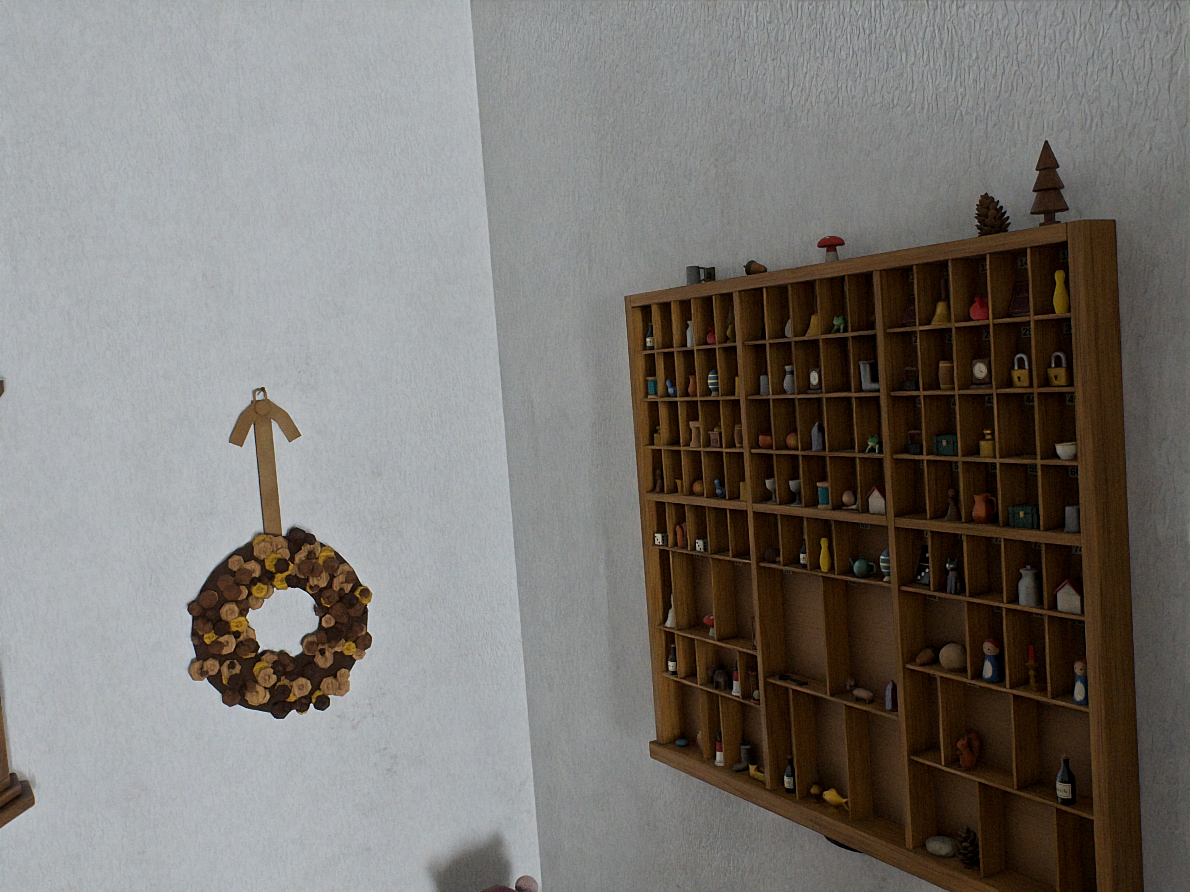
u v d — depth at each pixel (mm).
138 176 1706
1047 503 1036
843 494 1260
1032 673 1074
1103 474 986
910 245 1188
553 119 1771
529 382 1924
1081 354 978
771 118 1349
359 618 1860
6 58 1615
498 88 1912
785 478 1349
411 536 1937
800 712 1367
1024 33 1047
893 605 1198
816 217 1302
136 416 1713
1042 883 1116
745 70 1379
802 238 1325
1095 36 988
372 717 1910
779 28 1322
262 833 1823
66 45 1653
